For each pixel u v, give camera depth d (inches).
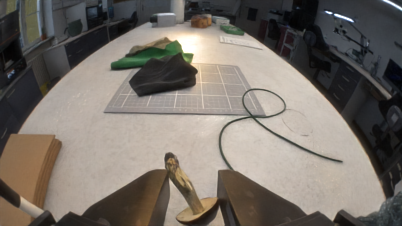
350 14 49.25
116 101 9.94
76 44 60.09
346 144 8.40
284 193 5.90
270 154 7.70
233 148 7.90
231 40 26.48
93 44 78.90
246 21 152.06
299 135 8.95
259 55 21.58
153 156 7.08
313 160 7.36
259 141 8.39
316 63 67.07
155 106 9.84
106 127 8.10
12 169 2.63
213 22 50.49
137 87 11.15
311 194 5.69
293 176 6.60
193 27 37.25
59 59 53.87
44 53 47.15
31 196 2.56
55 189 4.27
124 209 2.13
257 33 162.76
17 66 20.72
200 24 35.63
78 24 57.44
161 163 6.84
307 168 6.95
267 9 139.71
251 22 152.80
